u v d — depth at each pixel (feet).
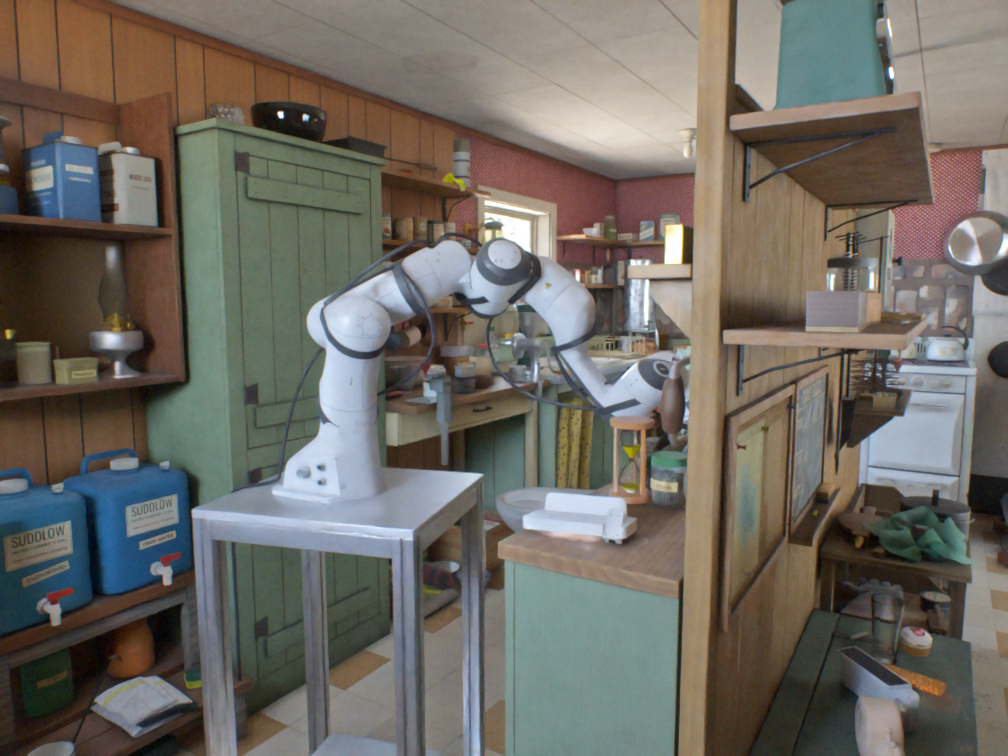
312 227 7.215
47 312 6.352
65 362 5.872
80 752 5.467
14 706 6.079
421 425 8.635
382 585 8.459
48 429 6.462
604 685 3.529
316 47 7.949
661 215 15.876
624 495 4.511
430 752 5.096
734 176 3.108
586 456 11.504
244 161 6.473
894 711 3.891
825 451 5.732
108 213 6.237
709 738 3.314
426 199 10.909
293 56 8.239
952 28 7.316
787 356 4.398
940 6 6.771
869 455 12.547
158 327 6.742
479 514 4.941
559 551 3.646
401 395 8.929
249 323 6.632
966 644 5.360
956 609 5.550
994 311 13.043
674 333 16.384
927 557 5.779
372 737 6.576
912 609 6.449
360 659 8.012
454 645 8.346
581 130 11.882
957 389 11.762
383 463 8.350
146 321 6.841
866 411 6.976
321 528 3.936
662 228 15.886
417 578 3.866
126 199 6.144
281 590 7.143
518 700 3.825
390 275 4.500
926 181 4.229
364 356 4.202
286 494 4.429
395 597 3.861
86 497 6.112
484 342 12.506
